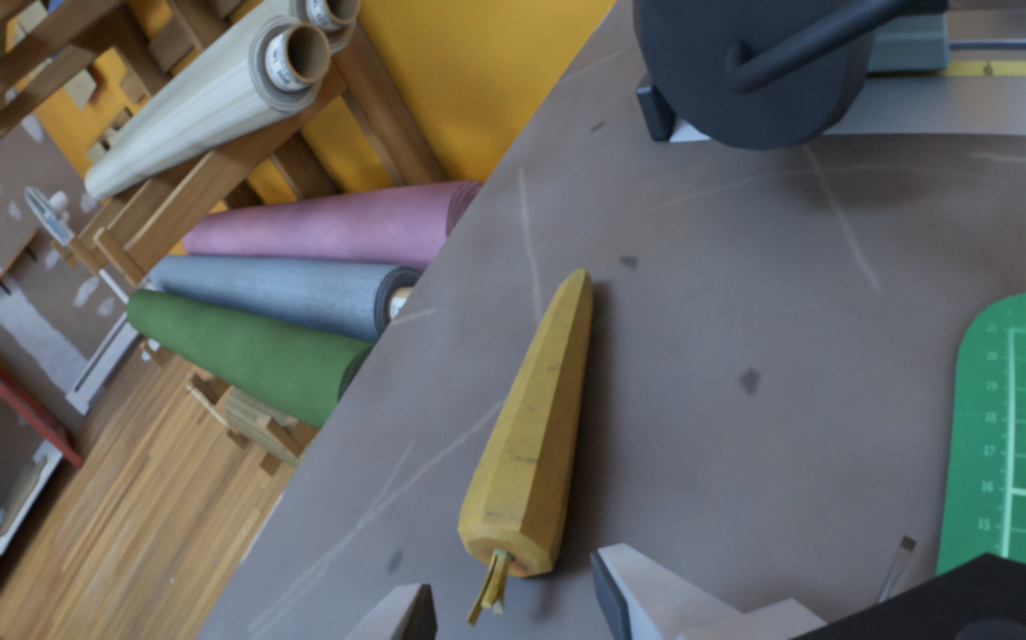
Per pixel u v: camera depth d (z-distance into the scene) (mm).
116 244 680
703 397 194
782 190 236
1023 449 123
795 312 196
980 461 129
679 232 252
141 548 1972
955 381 148
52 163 2992
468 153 1058
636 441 197
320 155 1343
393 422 265
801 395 176
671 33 184
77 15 883
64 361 3155
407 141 1060
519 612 177
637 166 299
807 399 174
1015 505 117
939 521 130
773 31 163
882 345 170
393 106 1027
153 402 2770
